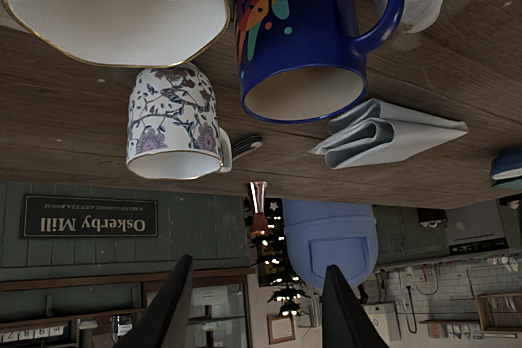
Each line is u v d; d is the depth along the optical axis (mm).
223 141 442
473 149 760
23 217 1789
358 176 876
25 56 353
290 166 754
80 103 444
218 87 439
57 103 439
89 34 201
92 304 1868
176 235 2200
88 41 200
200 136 350
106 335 3386
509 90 519
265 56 231
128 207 2076
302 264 1912
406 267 5366
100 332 3366
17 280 1712
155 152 334
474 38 393
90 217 1954
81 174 682
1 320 1655
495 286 4586
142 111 351
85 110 461
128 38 210
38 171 646
